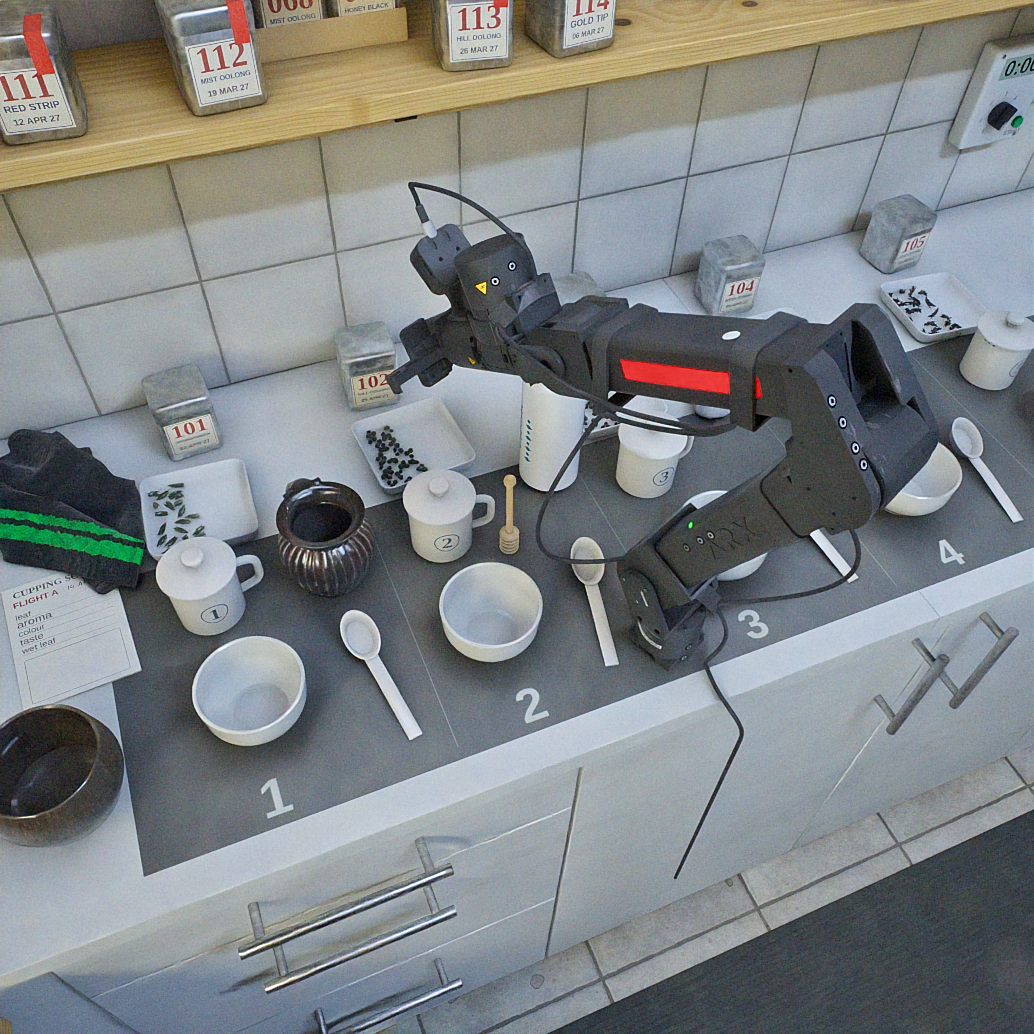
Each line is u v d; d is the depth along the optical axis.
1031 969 1.577
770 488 0.654
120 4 0.802
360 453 1.065
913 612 0.944
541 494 1.032
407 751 0.838
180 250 0.978
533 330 0.739
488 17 0.771
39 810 0.790
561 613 0.934
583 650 0.908
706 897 1.642
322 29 0.802
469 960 1.300
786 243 1.325
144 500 0.996
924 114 1.245
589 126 1.059
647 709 0.870
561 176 1.094
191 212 0.952
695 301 1.252
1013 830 1.726
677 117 1.096
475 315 0.786
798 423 0.579
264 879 0.773
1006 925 1.619
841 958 1.580
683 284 1.274
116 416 1.093
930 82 1.207
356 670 0.888
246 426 1.087
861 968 1.572
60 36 0.689
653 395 0.687
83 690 0.866
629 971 1.564
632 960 1.574
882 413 0.597
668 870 1.360
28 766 0.813
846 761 1.296
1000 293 1.277
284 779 0.819
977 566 0.983
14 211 0.885
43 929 0.737
